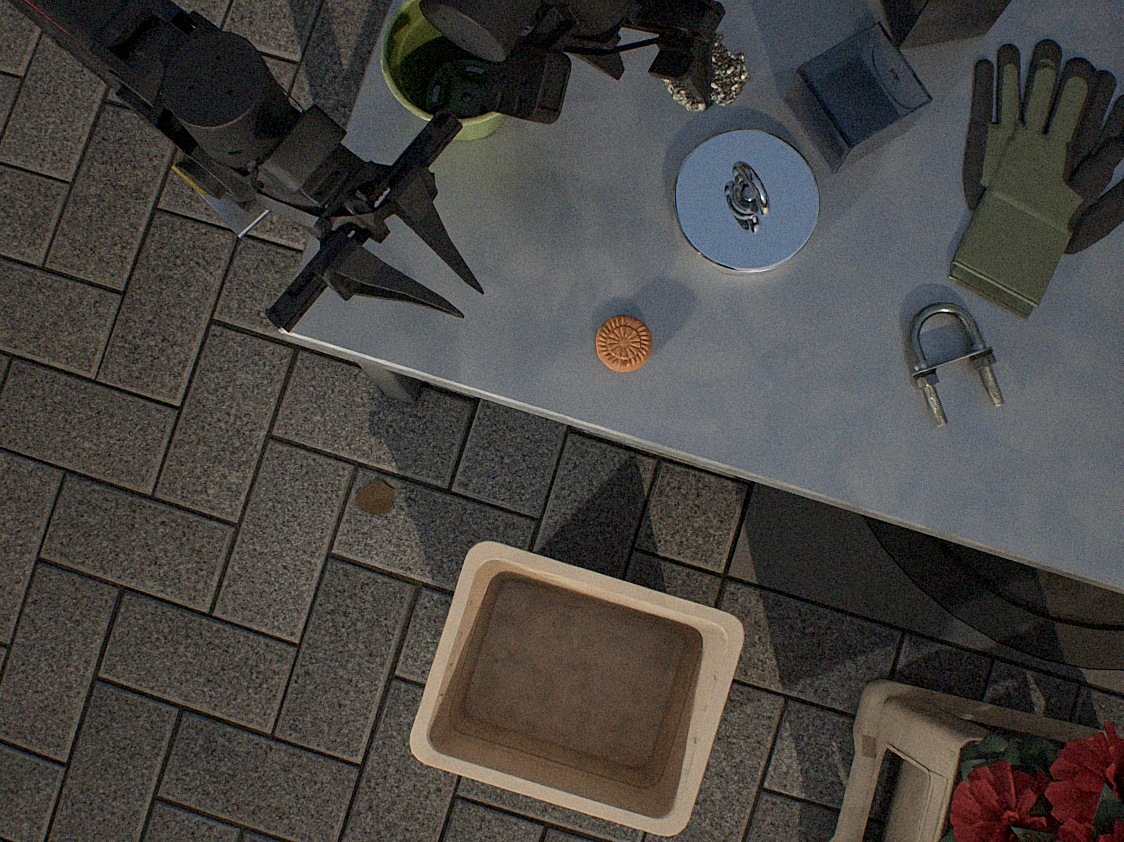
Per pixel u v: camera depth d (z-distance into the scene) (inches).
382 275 34.82
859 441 45.52
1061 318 45.95
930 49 46.91
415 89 45.32
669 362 45.79
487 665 59.41
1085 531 45.21
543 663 59.41
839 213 46.31
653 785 55.20
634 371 45.76
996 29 46.99
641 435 45.54
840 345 45.85
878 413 45.62
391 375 57.43
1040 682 64.97
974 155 46.26
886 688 62.87
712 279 46.07
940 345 45.85
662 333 45.88
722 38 46.82
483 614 57.27
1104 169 46.02
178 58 32.92
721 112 46.66
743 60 46.76
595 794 51.14
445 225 46.26
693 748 50.63
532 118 35.83
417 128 46.60
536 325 45.91
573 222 46.27
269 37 68.19
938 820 51.80
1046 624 65.23
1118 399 45.67
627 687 59.31
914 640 65.14
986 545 45.21
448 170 46.45
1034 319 45.94
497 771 50.28
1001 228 45.85
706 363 45.78
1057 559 45.12
